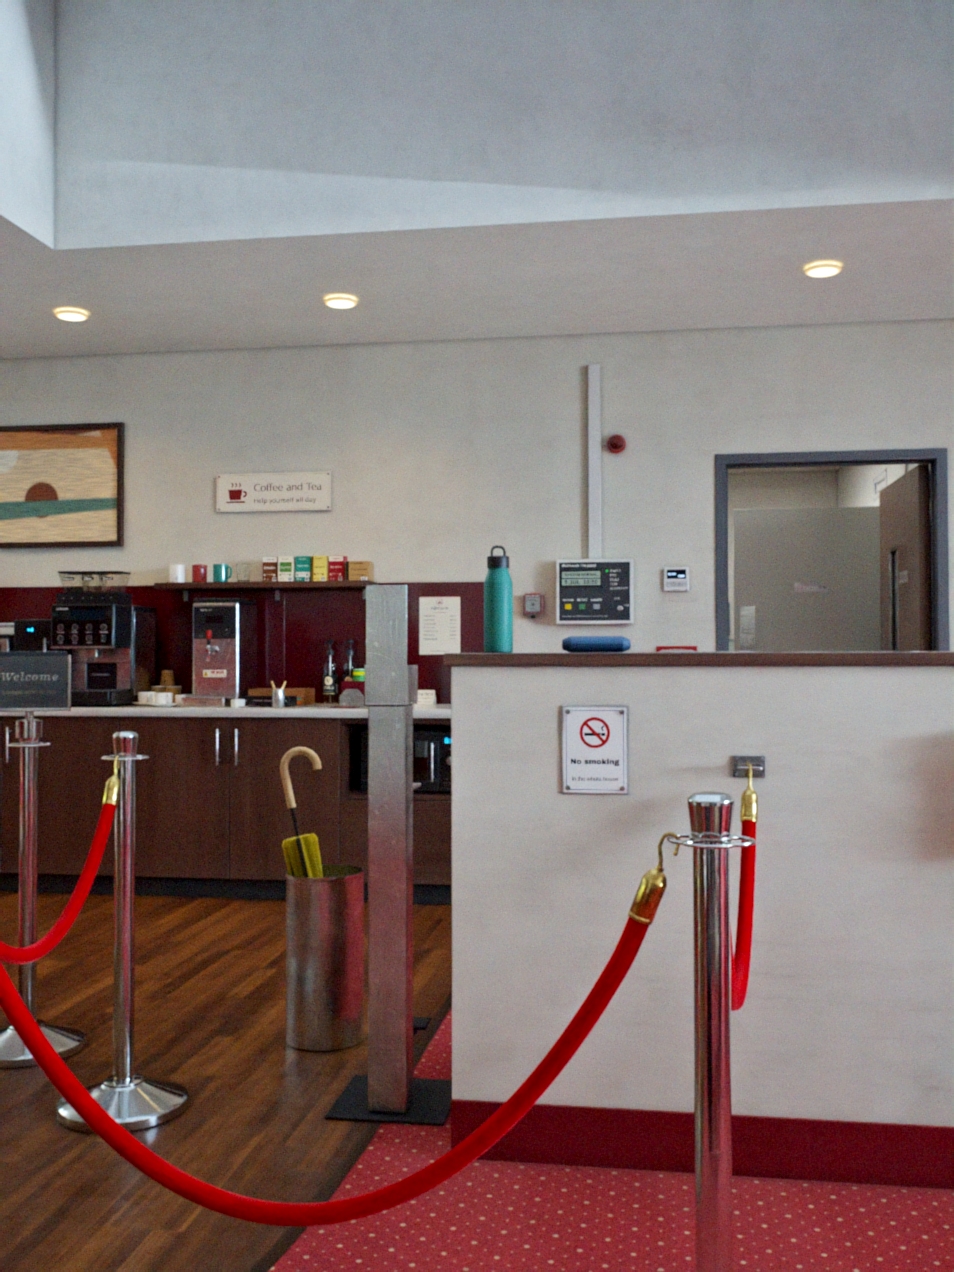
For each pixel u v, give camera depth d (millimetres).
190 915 5313
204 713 5639
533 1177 2637
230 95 4684
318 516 6249
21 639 5960
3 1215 2463
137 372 6419
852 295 5413
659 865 1687
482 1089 2742
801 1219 2438
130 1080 3025
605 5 4468
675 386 5983
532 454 6085
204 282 5205
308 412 6270
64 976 4303
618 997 2700
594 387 6014
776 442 5902
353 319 5782
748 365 5931
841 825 2635
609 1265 2256
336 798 5563
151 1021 3770
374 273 5088
